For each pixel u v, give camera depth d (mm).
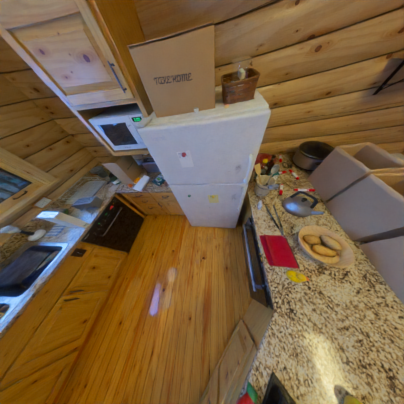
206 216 1552
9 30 679
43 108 1414
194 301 1433
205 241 1837
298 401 539
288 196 1110
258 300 978
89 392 1214
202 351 1215
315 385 553
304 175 1235
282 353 603
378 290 690
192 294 1474
